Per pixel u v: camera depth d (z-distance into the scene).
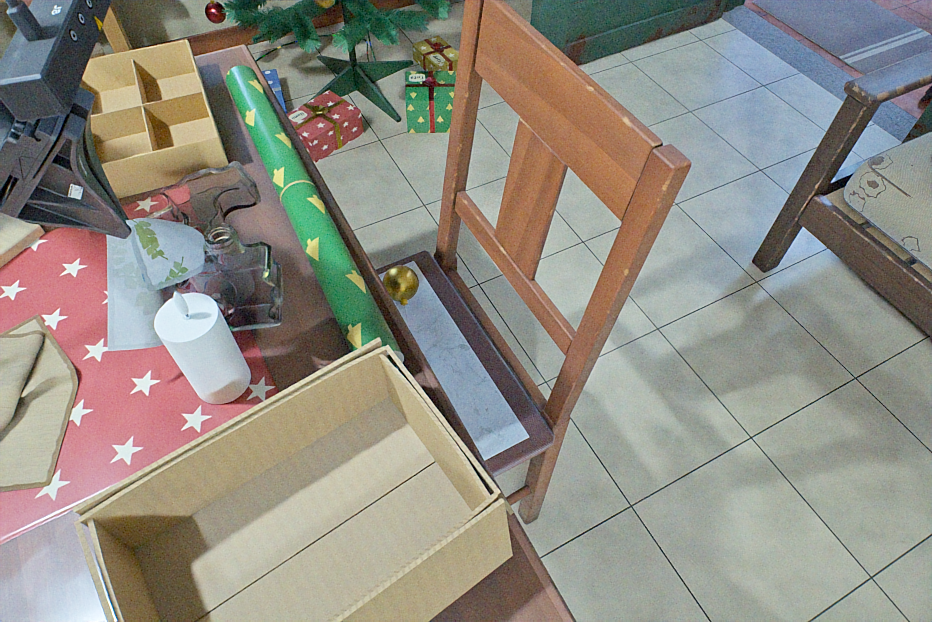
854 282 1.657
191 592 0.470
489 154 1.947
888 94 1.226
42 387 0.570
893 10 2.523
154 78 0.860
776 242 1.586
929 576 1.212
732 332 1.553
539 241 0.800
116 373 0.586
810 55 2.314
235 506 0.509
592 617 1.159
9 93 0.339
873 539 1.253
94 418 0.557
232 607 0.464
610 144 0.622
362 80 2.067
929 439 1.387
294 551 0.489
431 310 1.020
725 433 1.388
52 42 0.353
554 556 1.223
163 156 0.709
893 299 1.358
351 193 1.832
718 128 2.044
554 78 0.668
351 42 1.668
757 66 2.265
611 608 1.169
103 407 0.564
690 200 1.836
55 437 0.545
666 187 0.570
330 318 0.628
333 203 0.727
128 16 2.049
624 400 1.433
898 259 1.327
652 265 1.682
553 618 0.466
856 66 2.263
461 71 0.826
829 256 1.712
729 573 1.209
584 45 2.180
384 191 1.839
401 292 0.989
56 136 0.397
